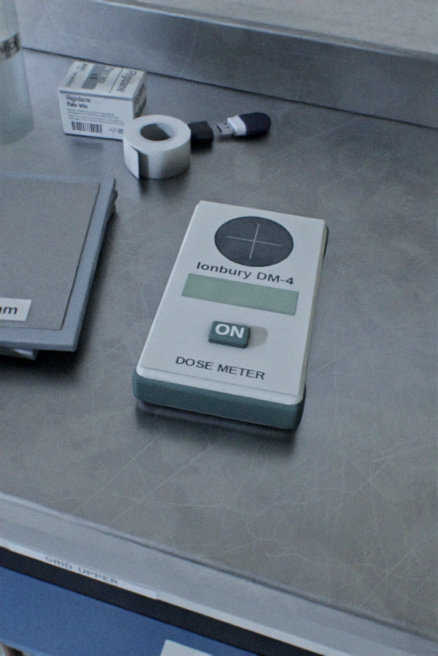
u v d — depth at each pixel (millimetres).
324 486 358
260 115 587
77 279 425
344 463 368
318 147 578
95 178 498
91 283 429
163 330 386
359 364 416
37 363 405
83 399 389
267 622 412
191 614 475
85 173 538
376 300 455
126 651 455
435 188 545
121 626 466
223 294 408
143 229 494
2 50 509
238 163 557
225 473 360
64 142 566
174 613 475
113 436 373
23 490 348
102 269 463
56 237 450
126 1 618
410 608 316
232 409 370
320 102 622
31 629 462
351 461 369
